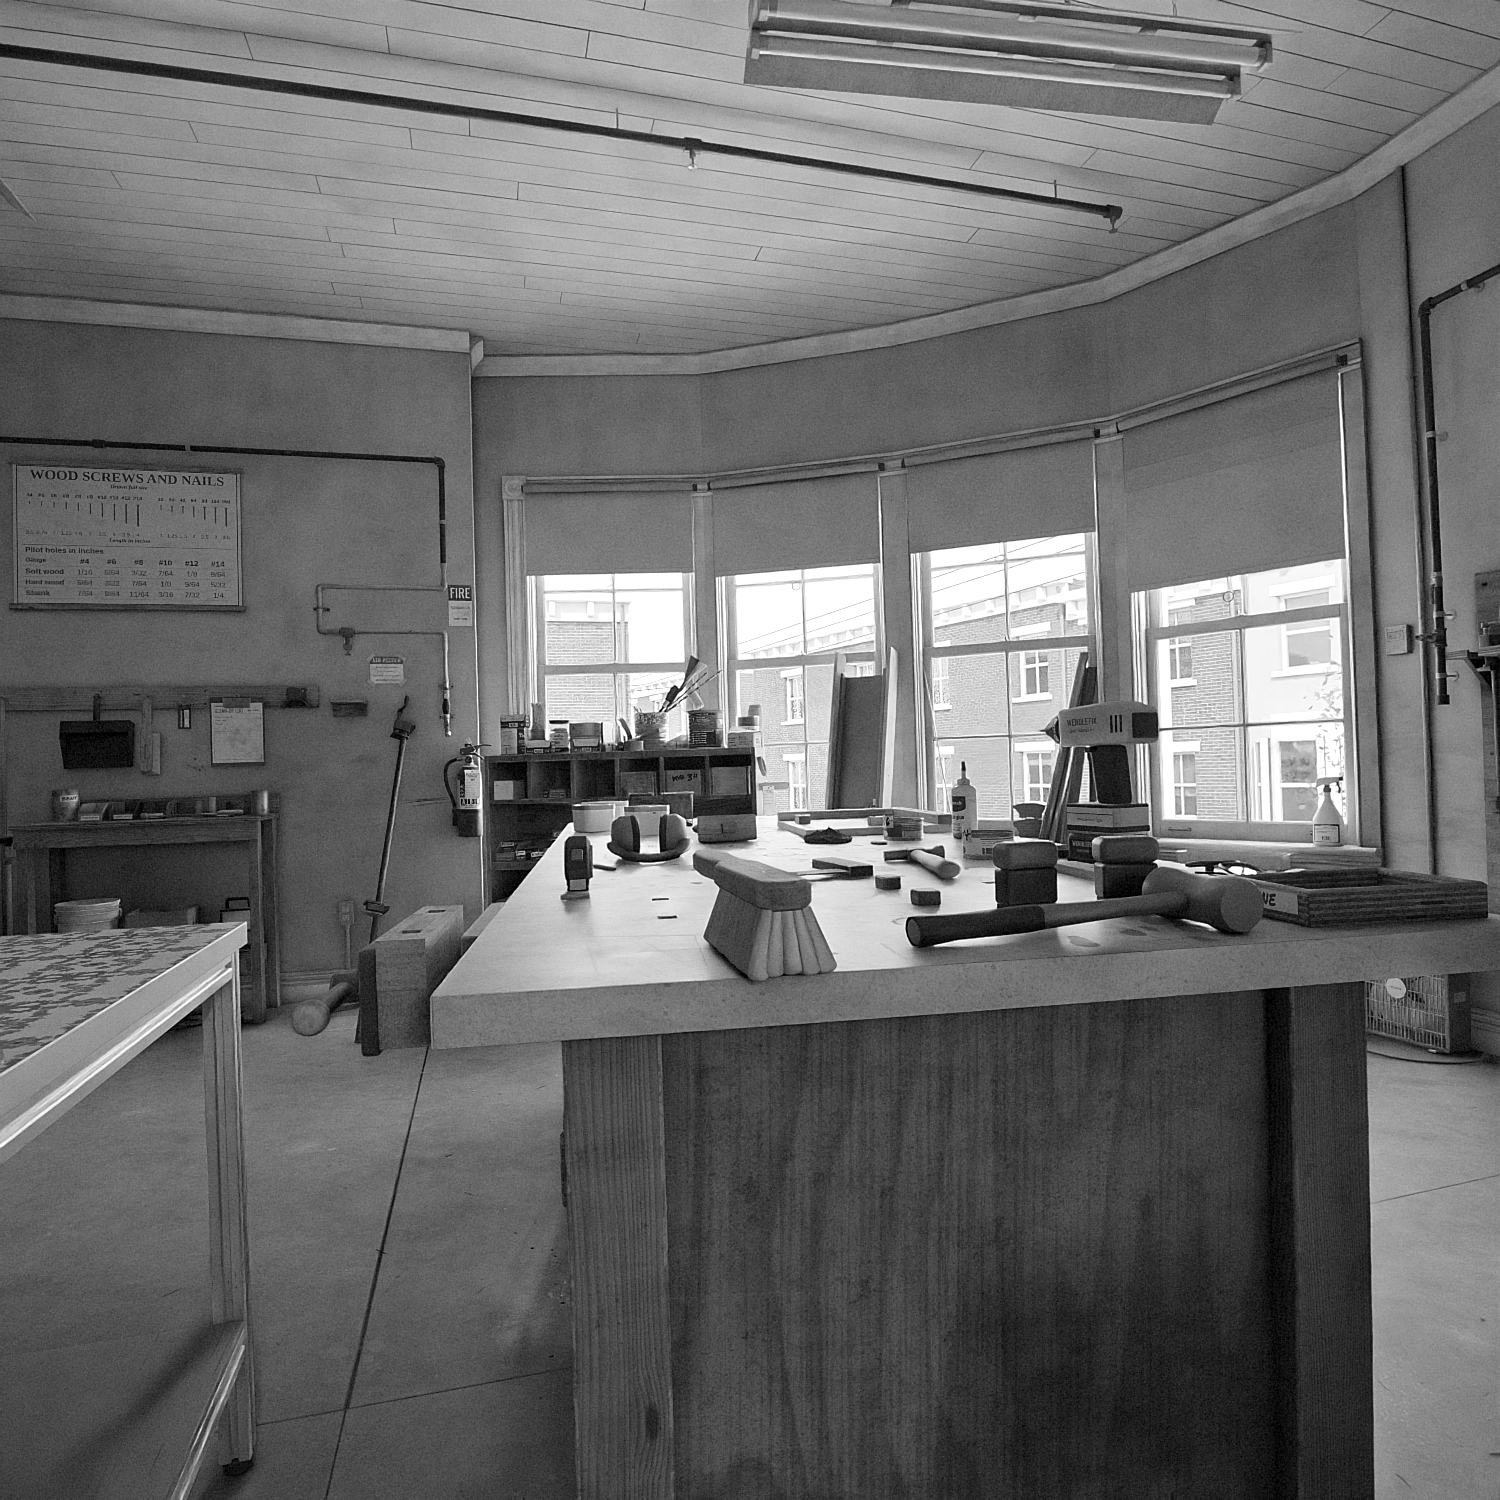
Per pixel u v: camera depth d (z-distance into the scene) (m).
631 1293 0.839
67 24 2.573
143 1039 1.000
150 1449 1.084
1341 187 3.462
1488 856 3.040
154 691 4.152
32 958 1.146
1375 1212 2.024
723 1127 0.890
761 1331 0.892
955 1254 0.922
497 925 1.029
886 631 4.623
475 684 4.547
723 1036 0.891
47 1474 1.044
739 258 3.948
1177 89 2.222
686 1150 0.884
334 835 4.362
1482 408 3.033
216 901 4.222
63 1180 2.387
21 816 4.020
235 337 4.284
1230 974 0.800
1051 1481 0.933
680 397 4.900
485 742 4.821
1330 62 2.874
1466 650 2.948
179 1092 3.062
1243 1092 0.971
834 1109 0.906
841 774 4.610
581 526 4.822
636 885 1.354
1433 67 2.894
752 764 3.940
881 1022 0.914
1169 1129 0.958
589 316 4.412
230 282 3.987
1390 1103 2.649
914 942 0.840
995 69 2.148
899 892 1.198
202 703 4.204
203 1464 1.370
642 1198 0.842
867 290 4.246
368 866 4.400
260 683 4.289
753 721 4.102
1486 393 3.019
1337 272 3.507
